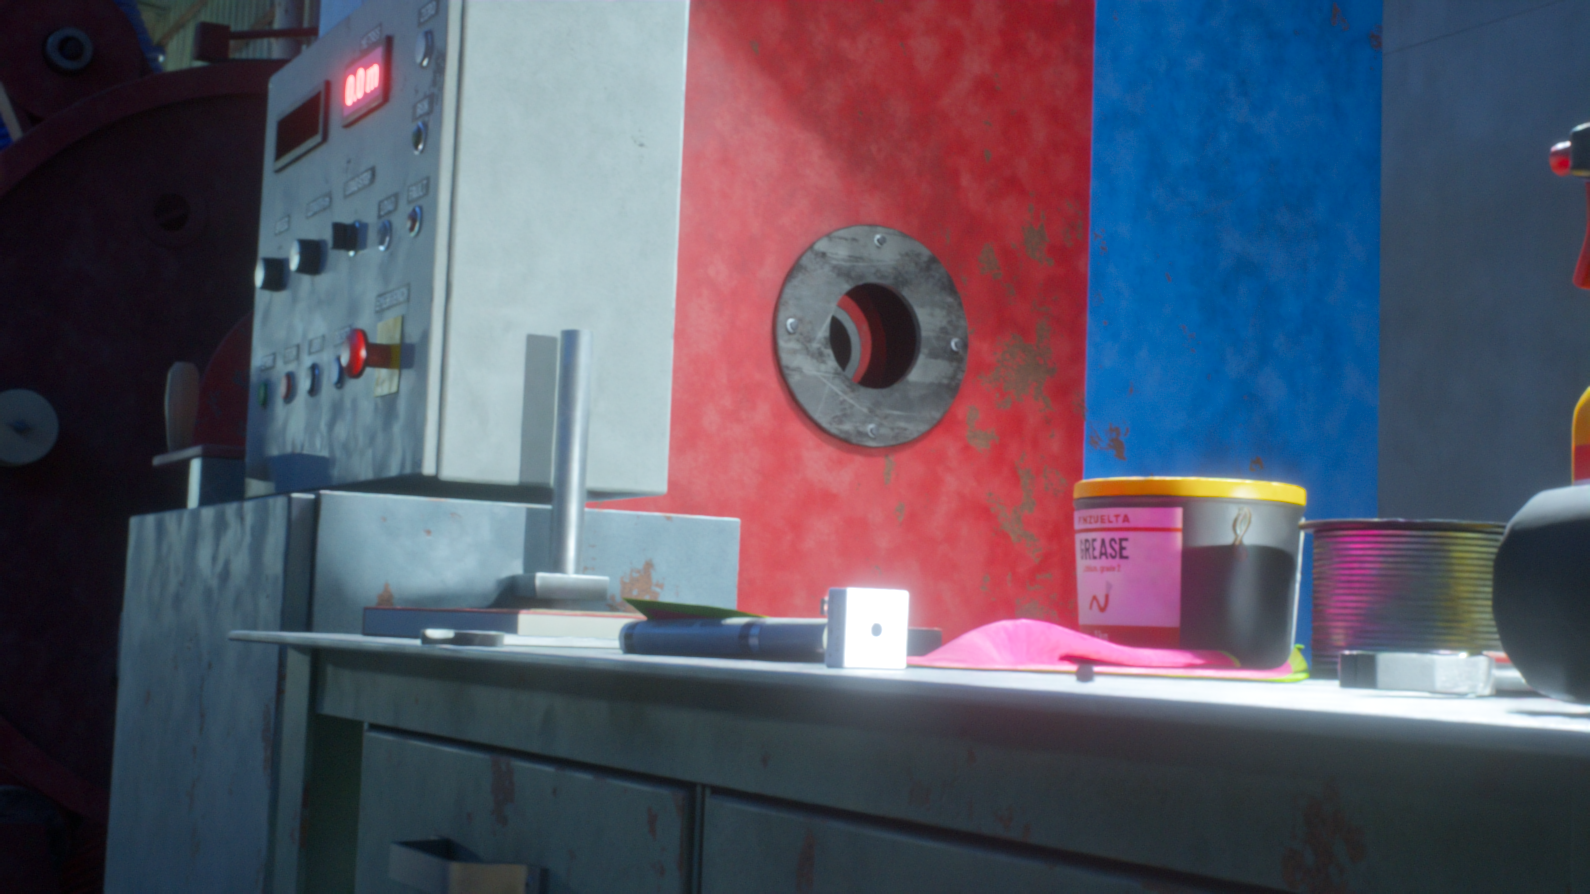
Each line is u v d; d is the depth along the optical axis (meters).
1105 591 1.134
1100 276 2.745
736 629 0.879
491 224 1.616
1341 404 2.928
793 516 2.504
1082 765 0.598
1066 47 2.745
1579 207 4.039
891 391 2.567
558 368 1.634
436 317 1.593
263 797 1.512
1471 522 0.981
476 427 1.599
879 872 0.694
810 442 2.522
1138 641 1.117
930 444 2.603
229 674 1.626
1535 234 4.128
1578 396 4.003
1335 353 2.929
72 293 4.678
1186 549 1.110
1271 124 2.903
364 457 1.708
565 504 1.574
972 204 2.657
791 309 2.509
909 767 0.678
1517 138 4.189
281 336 1.966
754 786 0.769
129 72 5.001
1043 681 0.660
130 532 1.996
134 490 4.712
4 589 4.567
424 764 1.094
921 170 2.625
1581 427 0.933
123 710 1.958
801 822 0.743
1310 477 2.891
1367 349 2.958
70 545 4.639
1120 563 1.126
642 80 1.686
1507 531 0.531
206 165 4.840
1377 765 0.498
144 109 4.747
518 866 0.950
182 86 4.791
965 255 2.647
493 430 1.605
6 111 4.929
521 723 0.973
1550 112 4.120
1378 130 2.997
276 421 1.956
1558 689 0.523
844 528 2.536
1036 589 2.662
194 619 1.741
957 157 2.652
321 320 1.852
